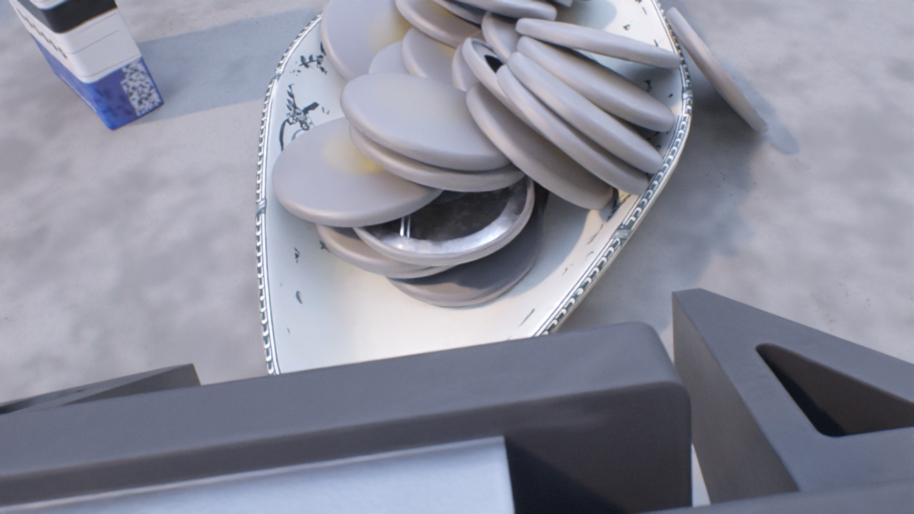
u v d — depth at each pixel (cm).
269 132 25.0
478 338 21.8
